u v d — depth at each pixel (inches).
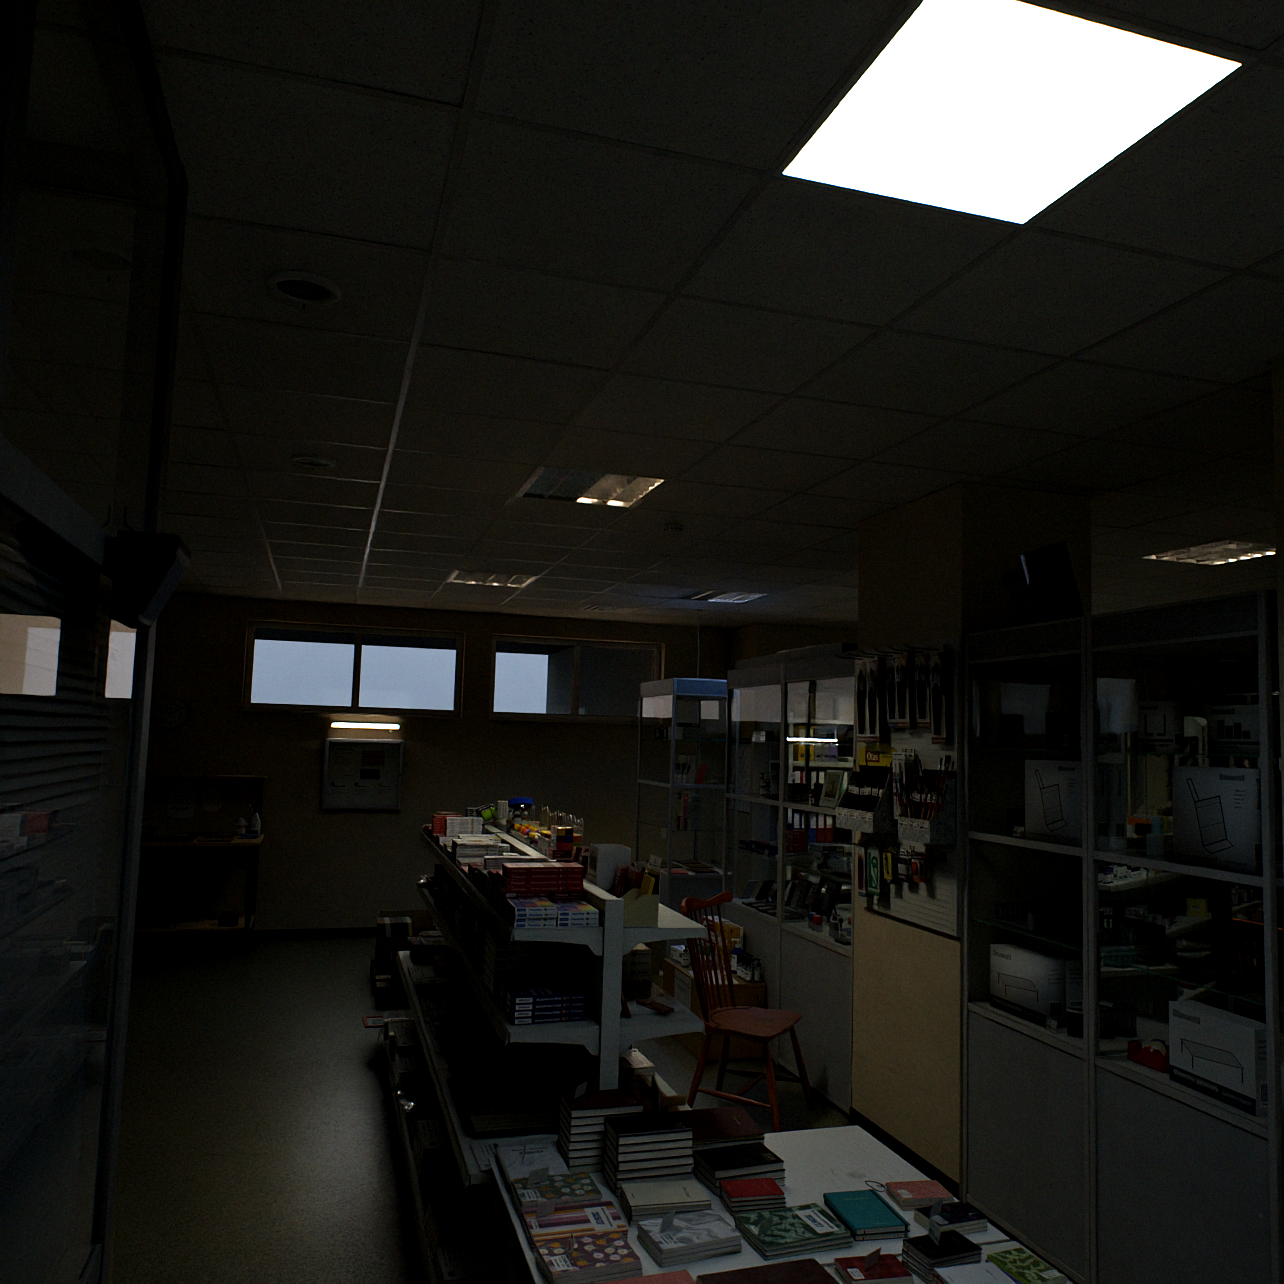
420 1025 181.83
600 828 391.27
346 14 65.13
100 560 62.21
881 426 145.49
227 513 217.97
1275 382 116.31
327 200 88.04
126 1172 166.29
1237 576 257.38
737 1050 234.15
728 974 211.86
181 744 350.22
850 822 192.44
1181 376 122.60
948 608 175.72
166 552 63.94
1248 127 73.88
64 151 80.19
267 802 356.94
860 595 205.36
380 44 67.90
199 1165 169.77
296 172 83.73
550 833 177.12
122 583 63.07
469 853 182.57
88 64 70.76
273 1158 173.40
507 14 64.59
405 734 372.45
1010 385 127.76
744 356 120.75
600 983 127.13
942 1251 95.95
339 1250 143.38
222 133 78.51
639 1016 131.69
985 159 78.51
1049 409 136.04
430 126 76.76
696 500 193.45
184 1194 159.10
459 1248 128.38
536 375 129.01
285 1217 152.59
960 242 91.90
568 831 169.73
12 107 41.45
